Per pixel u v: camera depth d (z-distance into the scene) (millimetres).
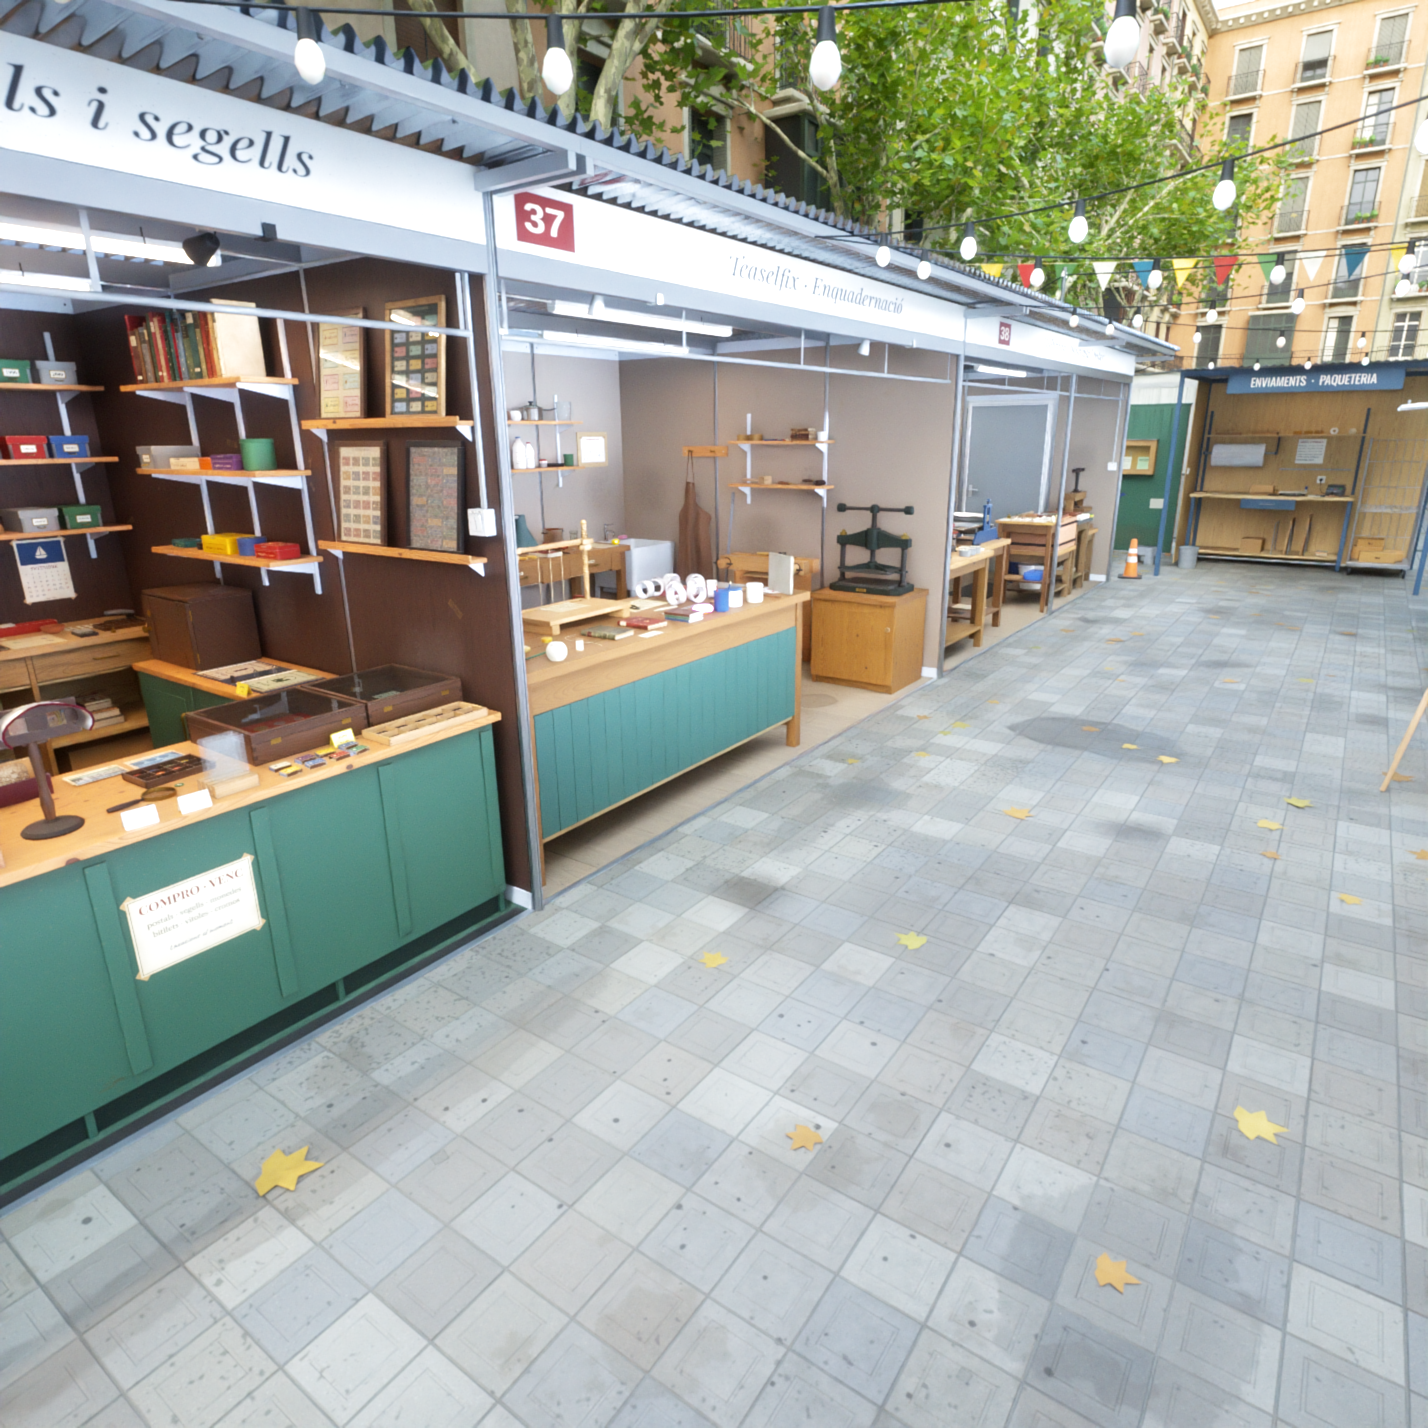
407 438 3176
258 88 2116
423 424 2996
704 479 7332
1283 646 7411
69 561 4544
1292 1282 1906
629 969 3046
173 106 2004
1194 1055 2599
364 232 2415
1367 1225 2044
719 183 2982
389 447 3246
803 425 6699
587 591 4402
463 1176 2203
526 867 3390
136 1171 2229
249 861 2541
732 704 4546
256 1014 2636
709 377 7067
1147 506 12705
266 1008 2660
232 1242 2029
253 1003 2623
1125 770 4767
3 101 1766
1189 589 10061
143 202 1987
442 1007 2855
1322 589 9970
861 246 3827
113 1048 2322
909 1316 1847
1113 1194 2131
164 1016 2416
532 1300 1886
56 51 1820
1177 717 5629
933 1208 2098
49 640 4166
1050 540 8666
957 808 4318
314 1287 1920
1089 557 10593
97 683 4708
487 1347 1789
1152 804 4333
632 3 10101
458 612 3250
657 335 6404
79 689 4645
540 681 3422
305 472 3521
